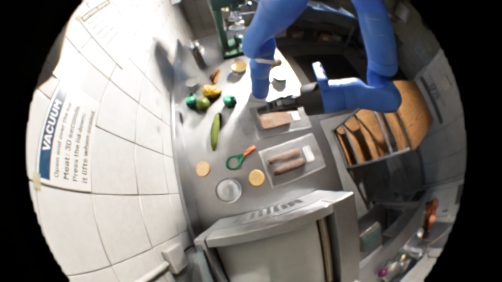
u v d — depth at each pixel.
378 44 0.096
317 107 0.259
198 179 0.597
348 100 0.219
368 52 0.132
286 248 0.297
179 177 0.515
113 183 0.209
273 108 0.297
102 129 0.202
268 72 0.484
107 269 0.082
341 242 0.250
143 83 0.395
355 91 0.202
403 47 1.049
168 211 0.392
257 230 0.285
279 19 0.189
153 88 0.468
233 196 0.501
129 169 0.278
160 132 0.484
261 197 0.557
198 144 0.638
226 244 0.280
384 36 0.075
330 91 0.230
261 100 0.649
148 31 0.391
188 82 0.699
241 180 0.581
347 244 0.245
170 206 0.415
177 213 0.440
